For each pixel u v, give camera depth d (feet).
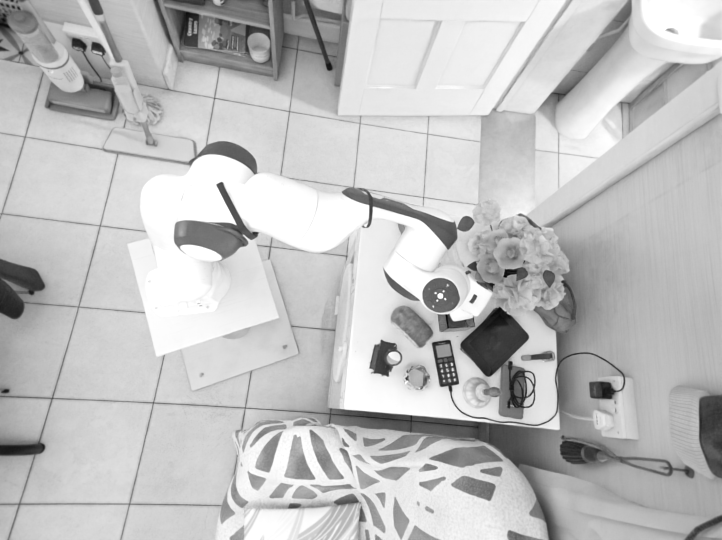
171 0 7.158
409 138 8.565
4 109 7.617
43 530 6.354
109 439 6.687
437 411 4.583
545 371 4.844
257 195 2.703
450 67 7.572
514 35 7.046
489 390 4.288
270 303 4.941
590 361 4.899
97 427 6.703
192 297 3.724
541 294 4.343
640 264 4.359
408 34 6.816
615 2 6.715
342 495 5.545
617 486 4.367
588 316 5.012
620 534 3.520
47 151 7.549
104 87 7.810
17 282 6.219
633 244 4.481
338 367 5.509
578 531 4.067
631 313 4.396
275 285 7.488
